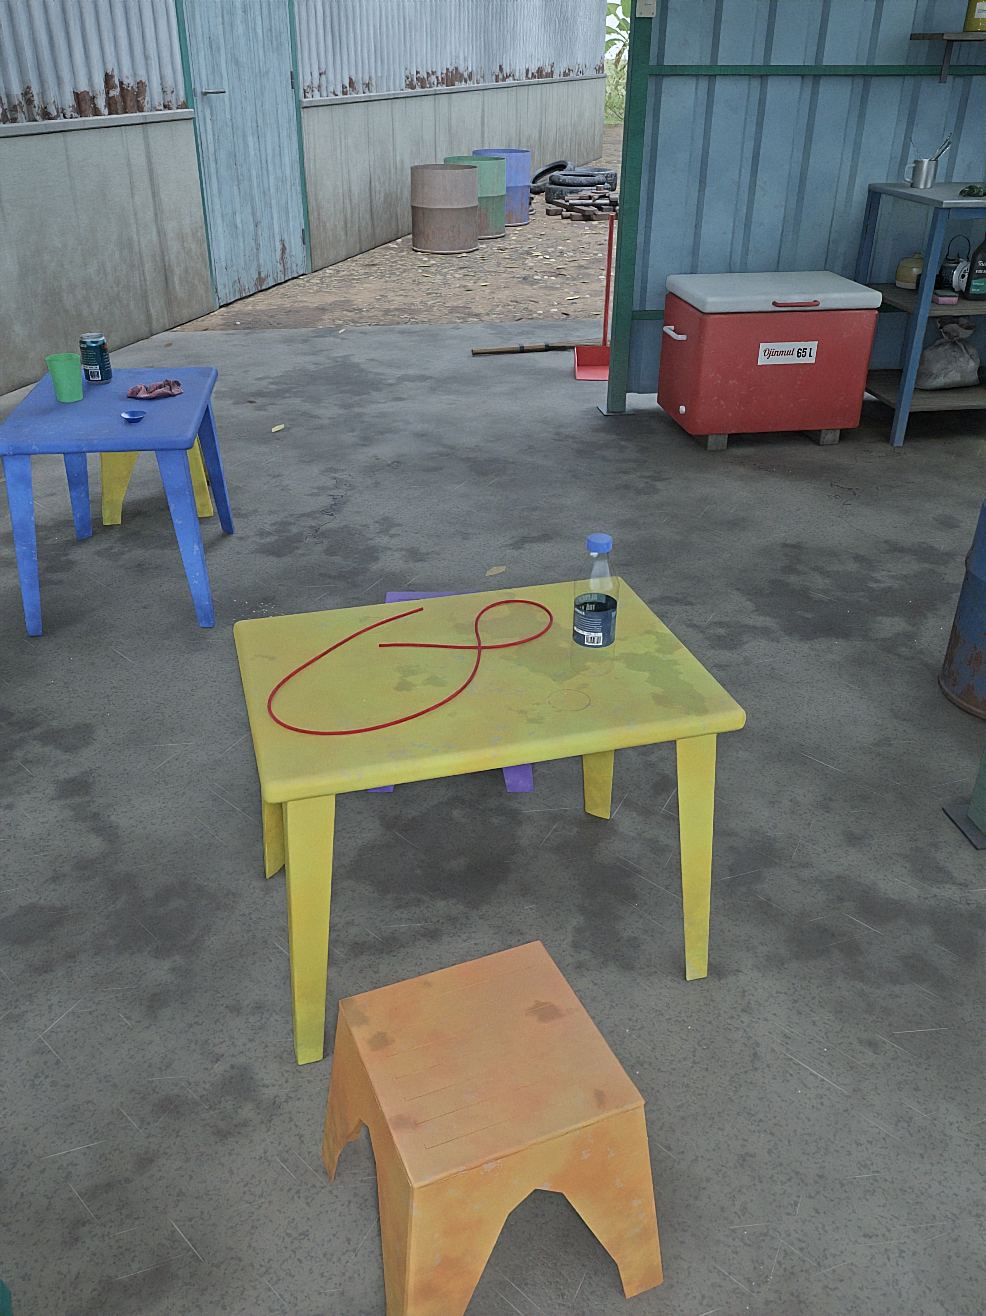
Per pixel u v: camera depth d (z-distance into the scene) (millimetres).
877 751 2166
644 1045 1524
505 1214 1088
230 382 4537
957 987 1621
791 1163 1364
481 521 3213
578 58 12286
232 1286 1226
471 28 8854
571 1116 1093
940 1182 1342
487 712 1398
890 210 4054
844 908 1769
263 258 6158
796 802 2018
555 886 1813
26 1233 1280
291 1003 1589
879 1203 1317
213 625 2616
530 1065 1147
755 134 3851
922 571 2917
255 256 6096
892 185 3812
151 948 1684
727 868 1855
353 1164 1360
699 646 2545
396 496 3390
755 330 3593
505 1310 1204
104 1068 1486
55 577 2861
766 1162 1365
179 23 5114
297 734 1351
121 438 2376
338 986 1618
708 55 3708
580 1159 1103
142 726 2235
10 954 1672
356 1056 1173
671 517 3247
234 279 5919
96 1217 1297
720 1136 1397
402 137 7781
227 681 2395
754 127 3841
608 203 8964
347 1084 1220
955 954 1680
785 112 3812
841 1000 1598
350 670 1491
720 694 1440
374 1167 1356
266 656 1525
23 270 4356
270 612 2689
